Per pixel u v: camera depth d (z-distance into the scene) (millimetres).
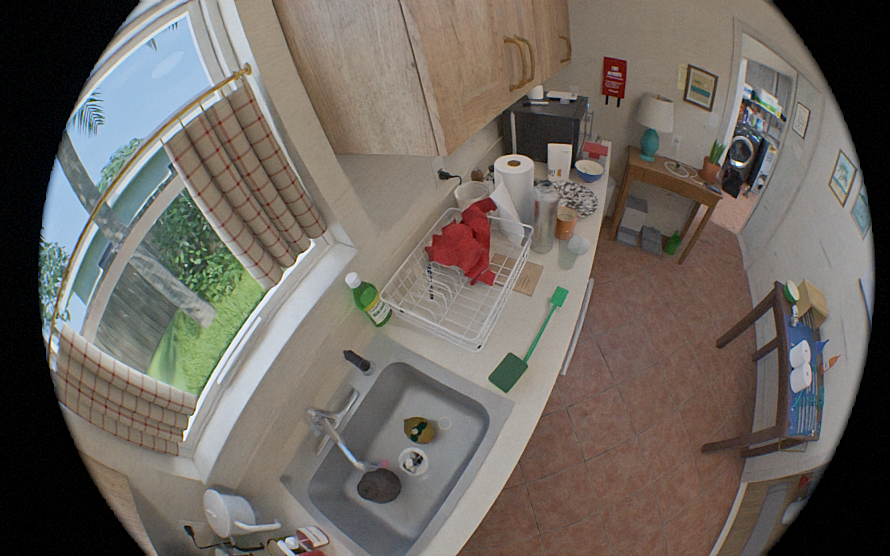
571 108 1003
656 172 1281
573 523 835
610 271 1781
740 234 1581
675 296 1516
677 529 536
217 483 332
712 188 1084
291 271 629
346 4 205
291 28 255
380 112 372
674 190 1289
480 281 833
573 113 955
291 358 583
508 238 919
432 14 227
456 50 308
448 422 746
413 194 846
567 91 1474
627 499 829
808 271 494
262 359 515
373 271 795
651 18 670
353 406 634
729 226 1757
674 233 1731
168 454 231
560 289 727
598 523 789
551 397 1342
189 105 210
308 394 638
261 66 278
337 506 507
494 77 437
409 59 269
